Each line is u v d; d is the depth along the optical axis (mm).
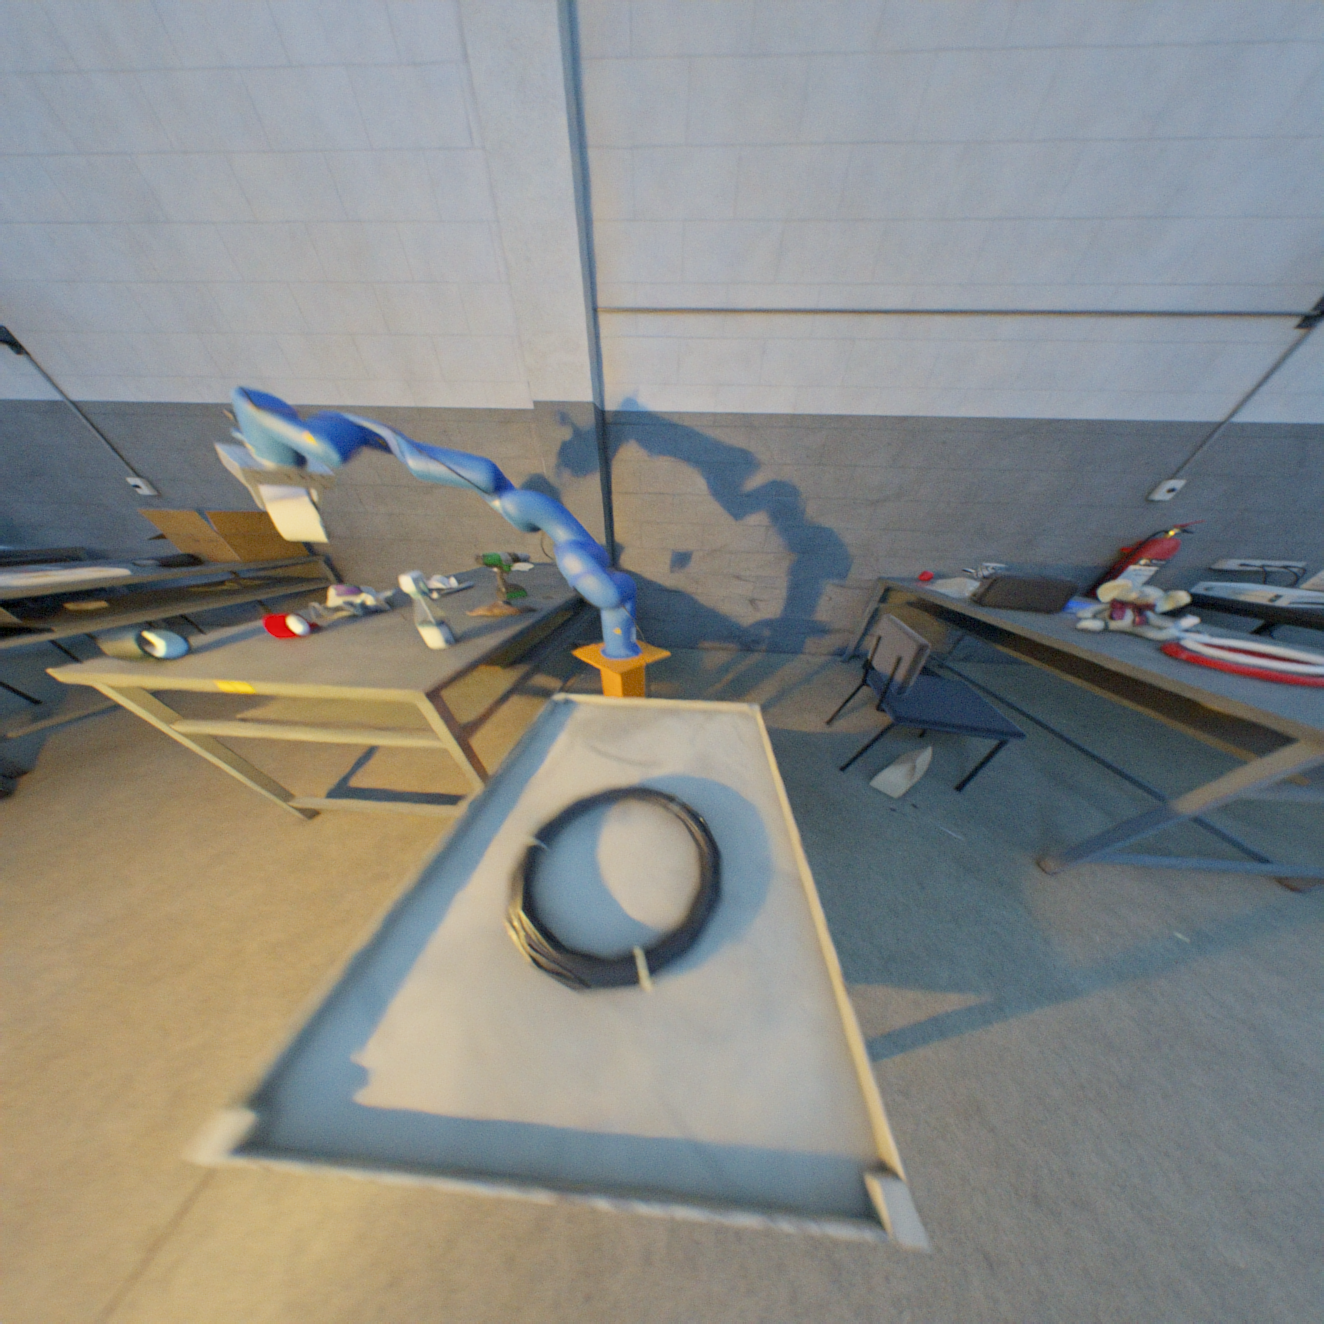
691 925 314
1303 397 1474
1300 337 1360
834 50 1035
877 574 2127
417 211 1292
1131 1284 466
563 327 1381
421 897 348
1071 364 1452
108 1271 455
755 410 1625
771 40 1031
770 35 1026
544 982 289
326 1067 242
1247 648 987
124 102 1175
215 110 1174
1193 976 789
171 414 1793
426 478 656
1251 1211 518
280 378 1661
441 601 1215
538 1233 487
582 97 1113
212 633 861
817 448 1710
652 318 1441
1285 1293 463
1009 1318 444
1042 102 1068
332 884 924
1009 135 1109
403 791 1231
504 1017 268
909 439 1661
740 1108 230
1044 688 2159
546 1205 507
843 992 275
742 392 1584
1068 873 1014
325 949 789
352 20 1052
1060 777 1400
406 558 2263
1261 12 960
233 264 1415
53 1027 661
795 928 332
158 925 824
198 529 1709
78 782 1227
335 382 1657
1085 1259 481
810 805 1226
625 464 1812
